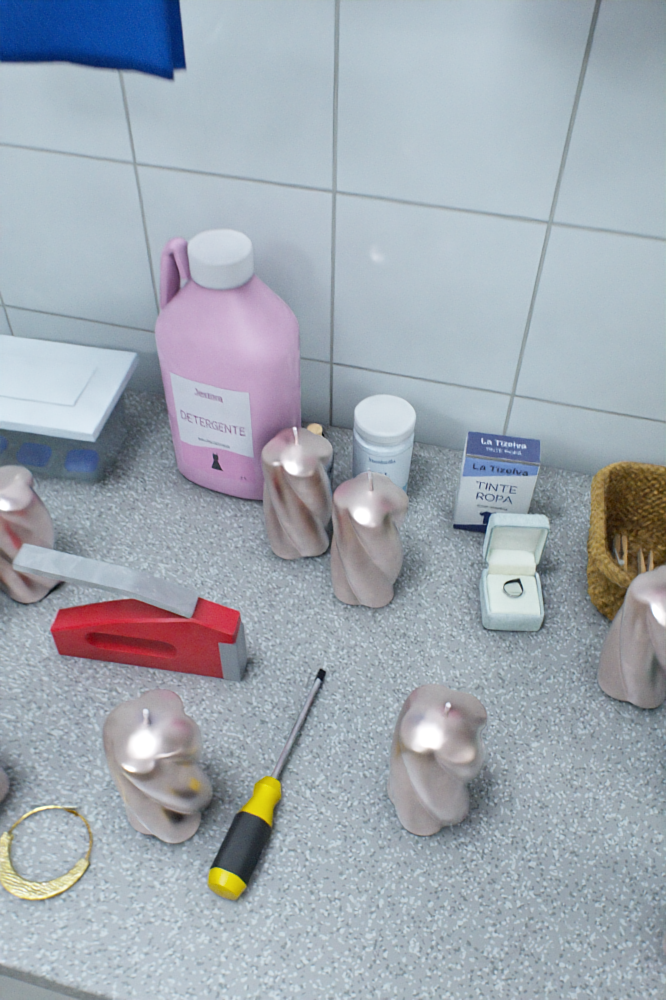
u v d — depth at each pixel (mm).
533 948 628
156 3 486
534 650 803
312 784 710
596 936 634
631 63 660
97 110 803
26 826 683
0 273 977
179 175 829
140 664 780
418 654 798
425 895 652
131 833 680
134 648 770
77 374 910
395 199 790
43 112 818
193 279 770
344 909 644
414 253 824
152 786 593
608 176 726
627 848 679
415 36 686
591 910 647
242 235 774
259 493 913
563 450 951
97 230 900
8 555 772
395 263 837
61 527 897
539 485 950
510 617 800
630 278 786
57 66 782
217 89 759
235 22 714
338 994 605
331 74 724
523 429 944
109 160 837
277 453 788
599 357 854
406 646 804
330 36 703
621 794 709
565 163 727
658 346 828
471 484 852
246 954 622
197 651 749
